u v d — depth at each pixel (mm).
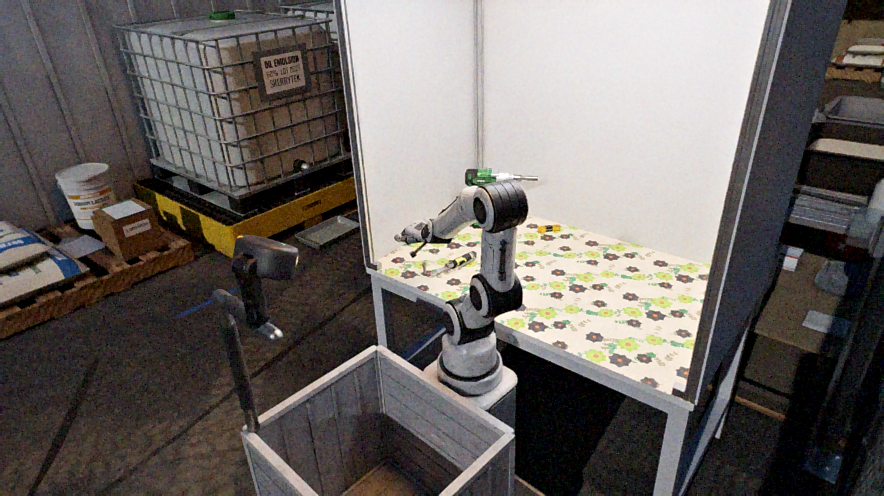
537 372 2703
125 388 2714
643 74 1985
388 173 2135
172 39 3468
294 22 3803
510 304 1420
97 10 3912
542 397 2559
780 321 2498
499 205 1269
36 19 3680
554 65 2177
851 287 2646
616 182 2205
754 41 1746
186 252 3716
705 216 2043
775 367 2681
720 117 1886
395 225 2249
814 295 2661
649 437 2344
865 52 7170
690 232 2101
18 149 3794
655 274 2061
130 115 4245
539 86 2250
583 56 2092
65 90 3898
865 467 1838
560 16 2089
